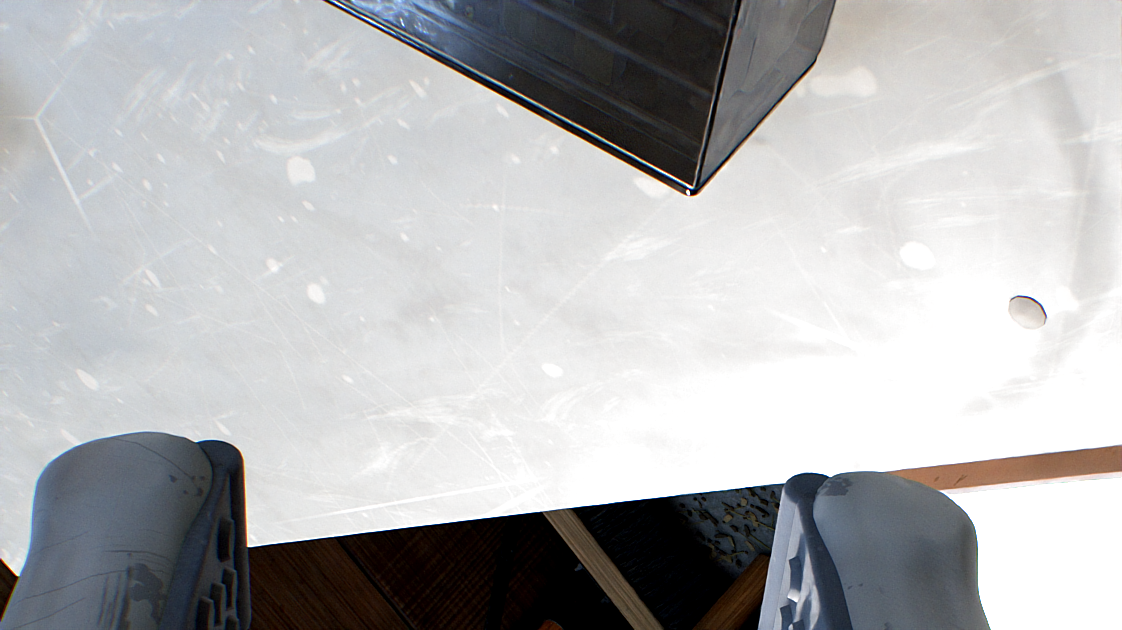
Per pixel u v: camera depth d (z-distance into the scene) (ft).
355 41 1.134
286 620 6.561
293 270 1.365
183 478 0.378
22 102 1.387
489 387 1.345
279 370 1.485
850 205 1.023
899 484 0.414
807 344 1.130
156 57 1.253
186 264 1.439
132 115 1.322
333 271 1.338
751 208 1.066
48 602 0.348
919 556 0.391
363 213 1.266
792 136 1.007
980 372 1.069
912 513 0.402
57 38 1.298
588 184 1.123
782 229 1.066
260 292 1.412
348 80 1.166
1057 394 1.049
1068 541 1.789
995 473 1.806
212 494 0.381
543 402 1.324
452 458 1.446
